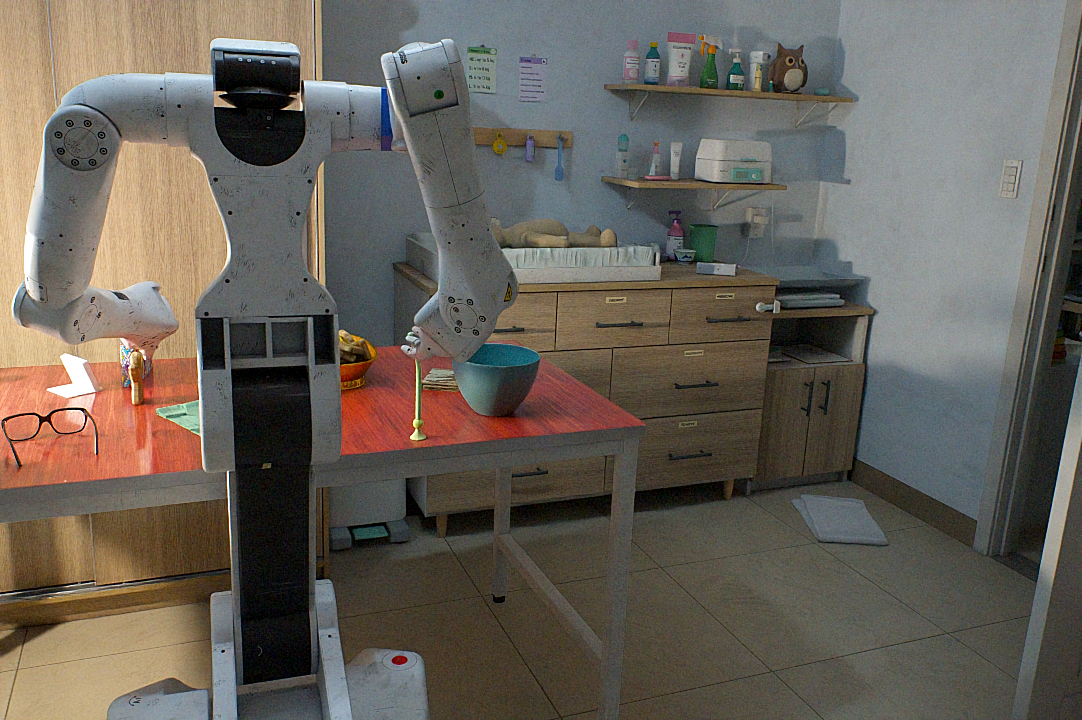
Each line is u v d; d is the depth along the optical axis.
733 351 3.277
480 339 1.300
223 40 1.356
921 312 3.364
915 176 3.357
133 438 1.679
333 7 2.963
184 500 1.566
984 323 3.106
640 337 3.119
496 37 3.184
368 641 2.467
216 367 1.331
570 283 2.977
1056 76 2.796
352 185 3.123
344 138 1.359
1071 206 2.875
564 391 2.091
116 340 2.341
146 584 2.514
